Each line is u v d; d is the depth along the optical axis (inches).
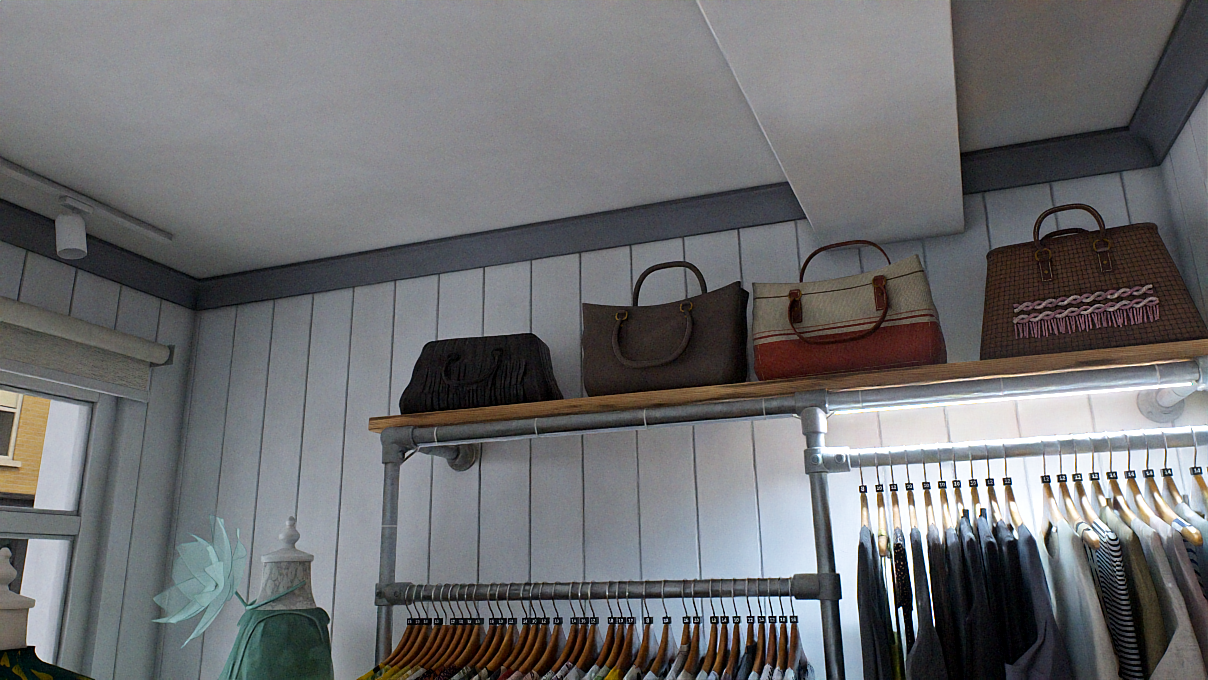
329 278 96.30
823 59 48.87
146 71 59.77
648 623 62.91
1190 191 64.74
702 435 78.02
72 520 85.94
